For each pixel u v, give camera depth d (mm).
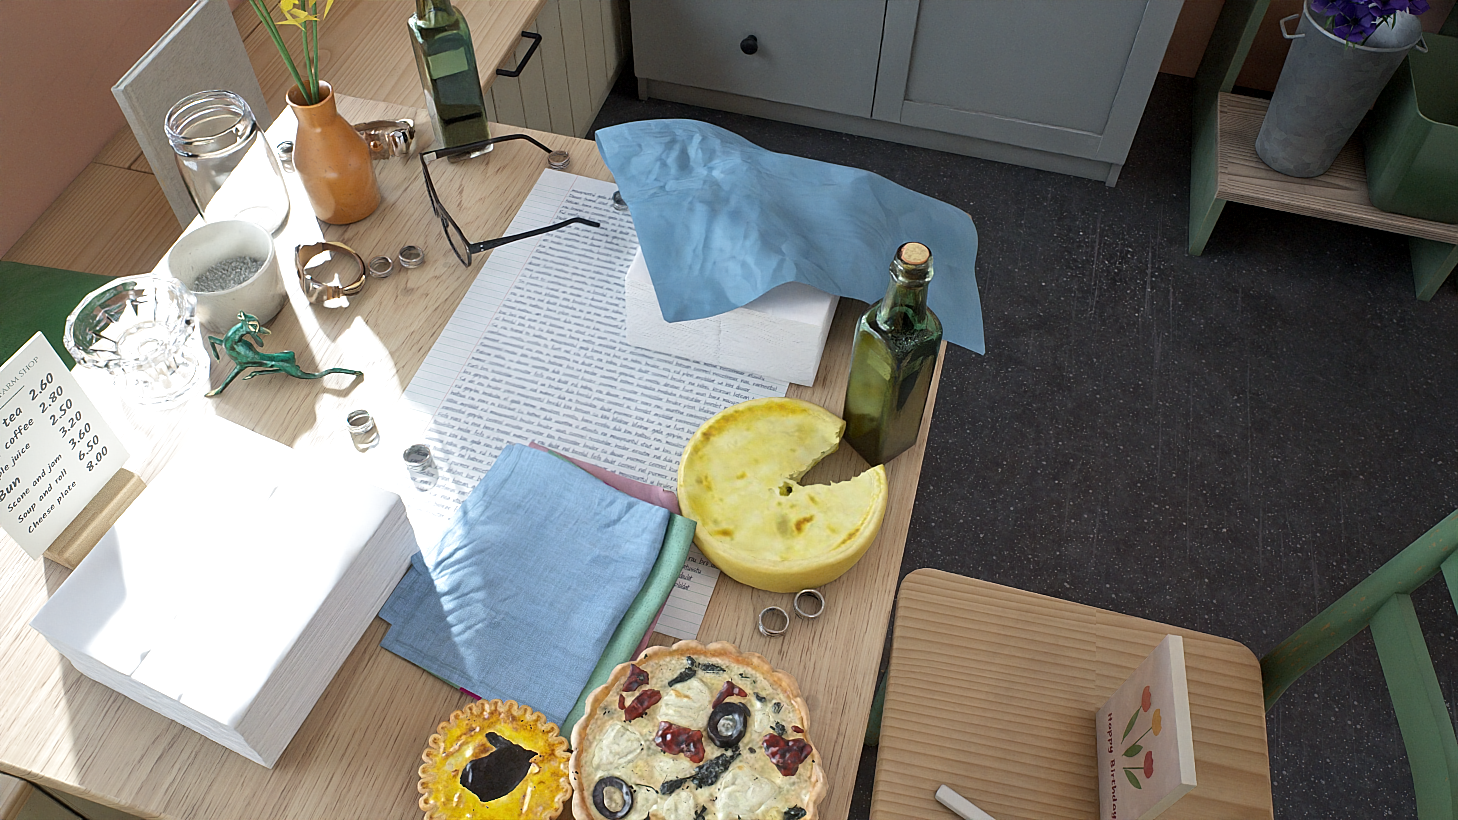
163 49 1255
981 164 2200
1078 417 1822
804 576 779
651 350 933
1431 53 1880
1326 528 1696
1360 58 1709
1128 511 1713
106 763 717
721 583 802
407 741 729
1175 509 1715
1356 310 1973
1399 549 1675
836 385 913
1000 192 2151
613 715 704
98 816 1146
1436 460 1775
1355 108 1793
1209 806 993
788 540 793
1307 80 1788
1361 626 979
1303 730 1501
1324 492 1737
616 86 2340
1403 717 905
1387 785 1456
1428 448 1790
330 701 745
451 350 931
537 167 1073
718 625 782
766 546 788
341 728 734
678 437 879
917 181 2168
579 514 819
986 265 2031
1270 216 2119
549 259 996
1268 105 2051
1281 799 1444
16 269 1301
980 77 2041
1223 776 1010
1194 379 1873
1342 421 1822
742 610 789
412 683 753
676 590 797
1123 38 1904
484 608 775
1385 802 1442
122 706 741
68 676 753
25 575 800
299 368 915
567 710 733
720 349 908
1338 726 1505
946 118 2122
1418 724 884
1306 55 1769
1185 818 987
